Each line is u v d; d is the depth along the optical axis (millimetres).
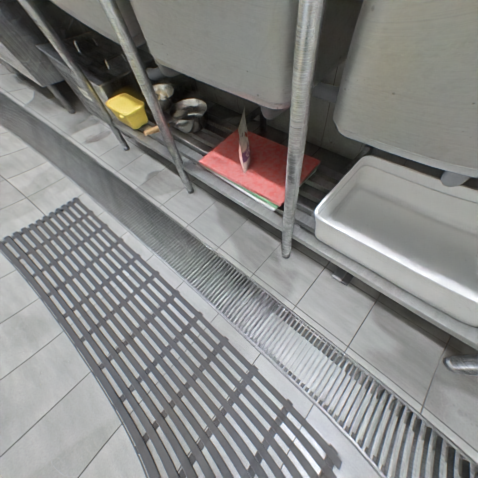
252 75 535
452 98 355
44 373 873
